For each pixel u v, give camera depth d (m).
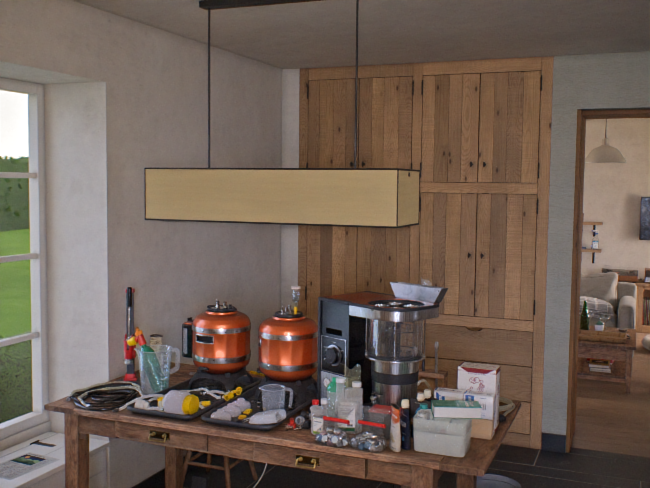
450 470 2.856
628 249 9.952
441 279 5.482
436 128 5.428
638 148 9.832
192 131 4.701
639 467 4.975
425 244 5.510
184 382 3.877
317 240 5.821
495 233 5.319
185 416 3.318
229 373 3.766
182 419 3.345
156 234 4.390
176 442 3.338
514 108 5.219
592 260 10.120
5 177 3.863
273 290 5.839
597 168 10.031
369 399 3.473
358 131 5.652
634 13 3.819
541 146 5.169
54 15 3.567
